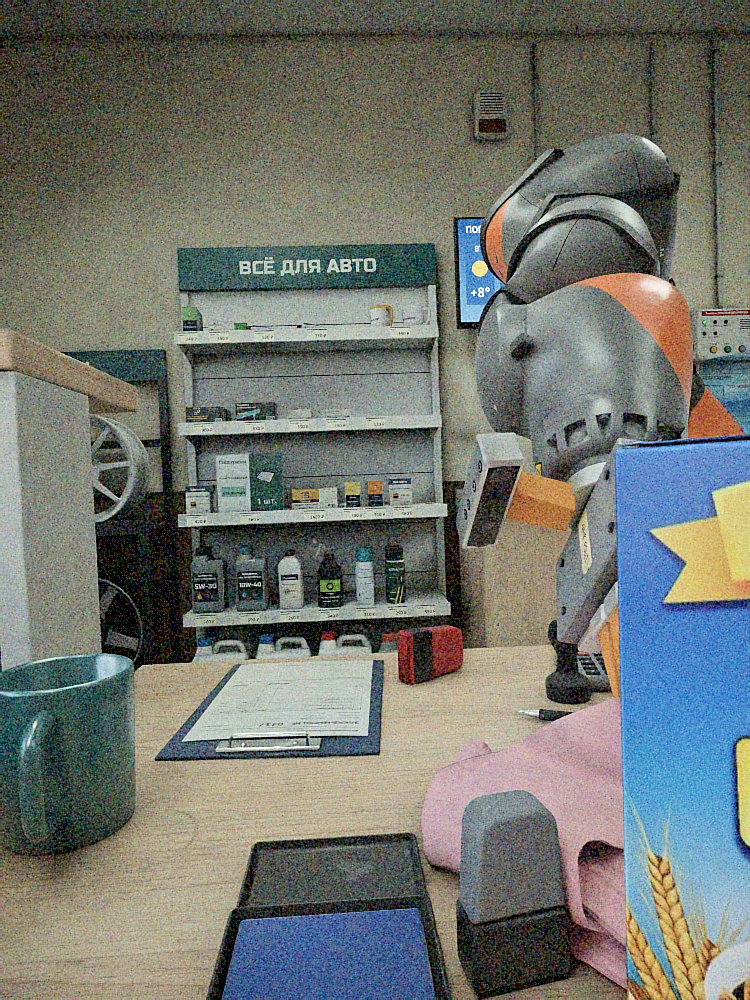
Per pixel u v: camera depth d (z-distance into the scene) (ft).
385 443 8.327
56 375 1.726
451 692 1.989
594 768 1.114
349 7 7.781
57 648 1.677
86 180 8.164
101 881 1.089
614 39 8.418
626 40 8.426
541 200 2.358
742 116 8.533
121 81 8.143
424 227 8.385
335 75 8.265
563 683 1.854
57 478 1.715
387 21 8.041
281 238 8.304
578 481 1.324
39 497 1.611
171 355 8.289
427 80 8.323
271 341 7.348
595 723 1.259
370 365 8.283
